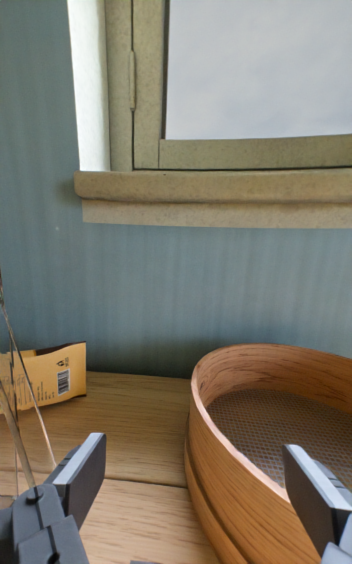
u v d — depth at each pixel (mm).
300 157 420
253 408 285
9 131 328
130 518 185
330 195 286
